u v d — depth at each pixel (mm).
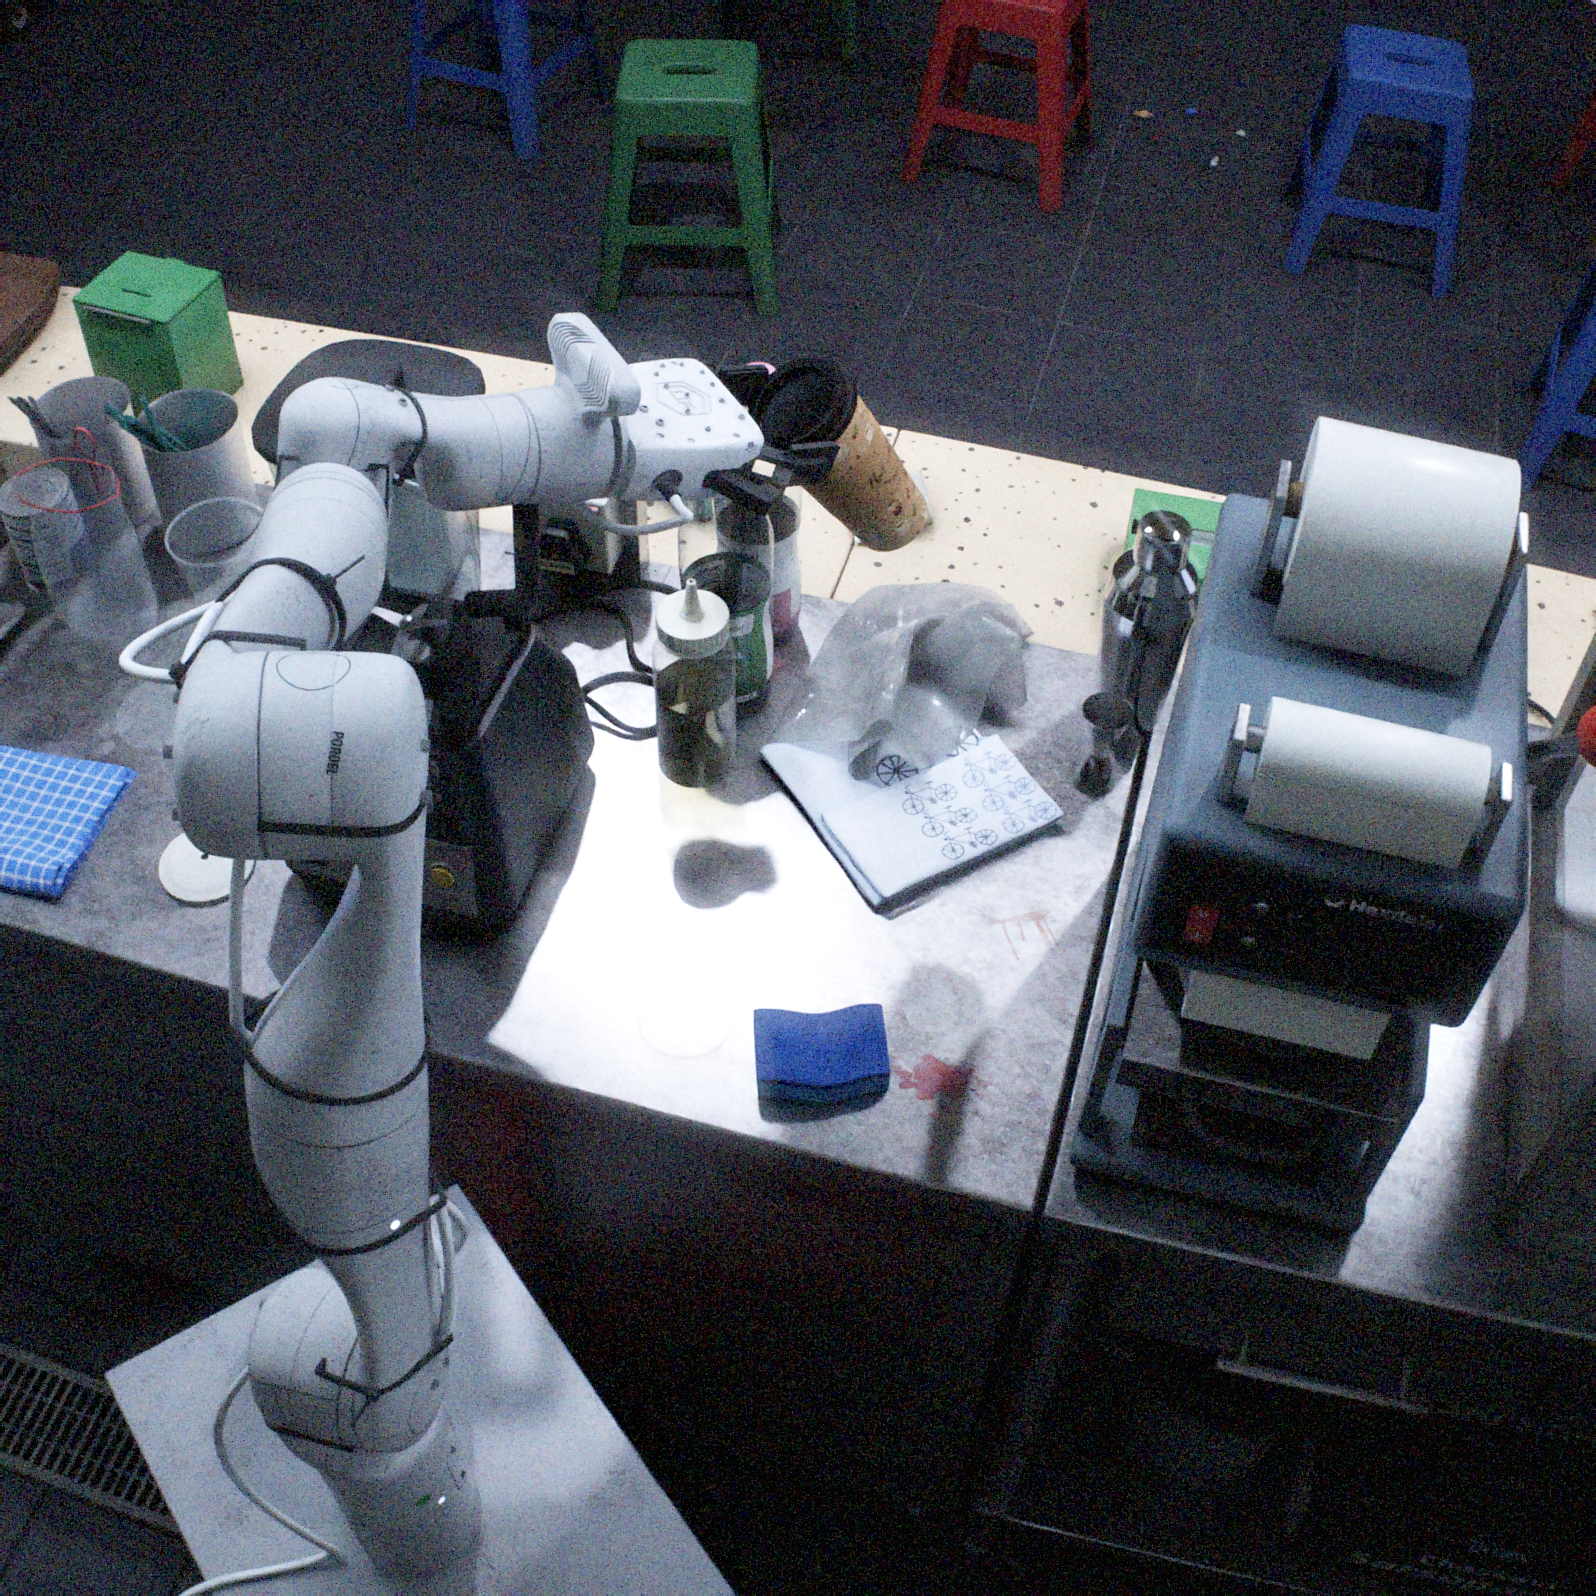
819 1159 1316
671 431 1125
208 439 1754
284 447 1003
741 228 3391
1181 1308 1349
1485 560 1046
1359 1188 1249
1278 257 3720
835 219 3765
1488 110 4237
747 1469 2008
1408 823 990
